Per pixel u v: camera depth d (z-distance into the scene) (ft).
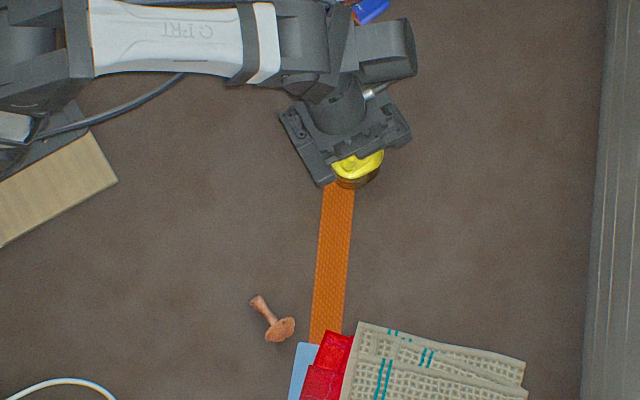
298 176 5.817
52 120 5.784
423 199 5.801
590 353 5.509
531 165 5.821
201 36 4.585
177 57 4.557
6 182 5.779
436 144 5.835
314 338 5.712
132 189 5.811
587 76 5.877
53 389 5.689
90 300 5.742
